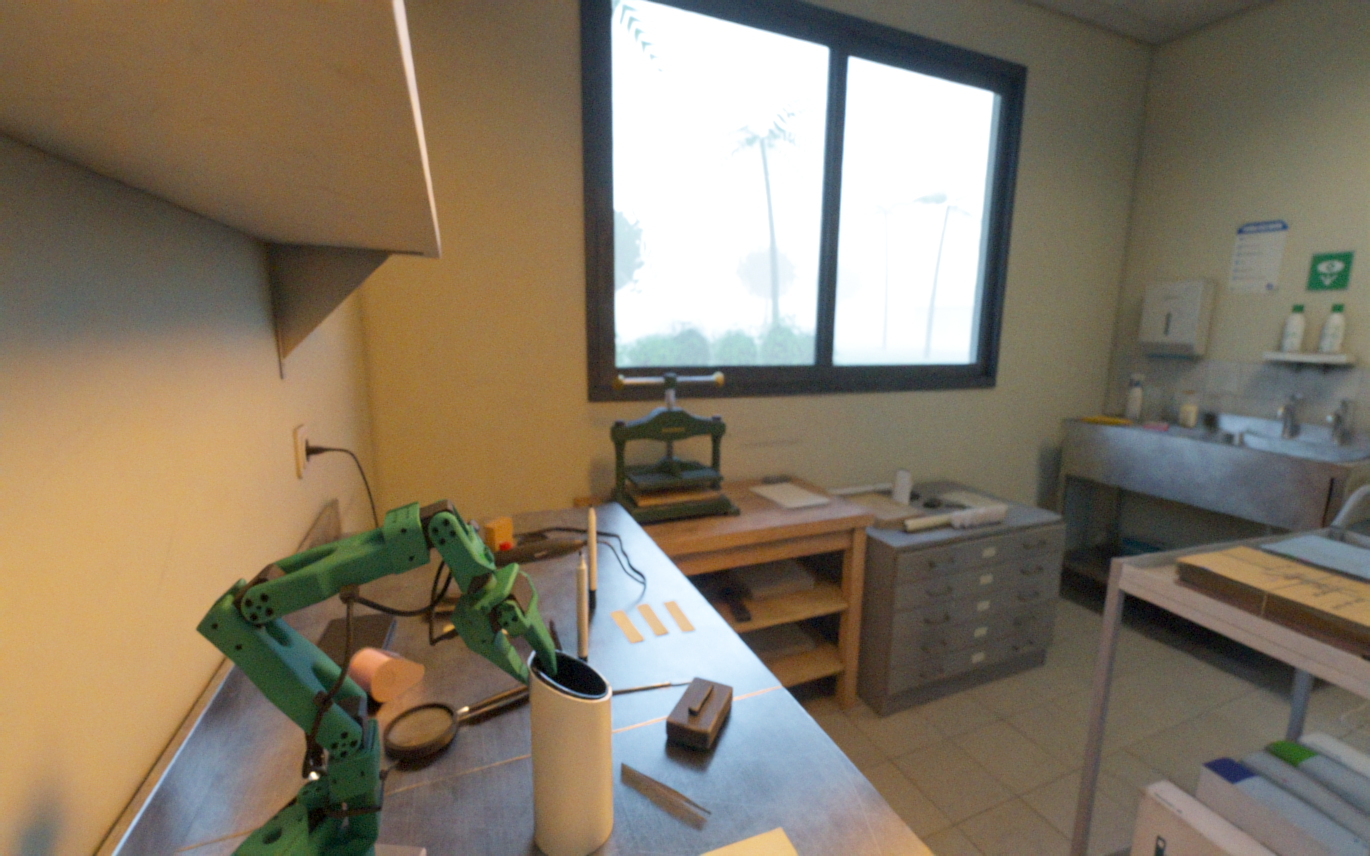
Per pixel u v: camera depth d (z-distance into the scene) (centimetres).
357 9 23.1
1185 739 226.8
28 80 30.9
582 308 227.6
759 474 273.4
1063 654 284.8
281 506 98.9
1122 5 294.2
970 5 279.6
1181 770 210.7
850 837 57.2
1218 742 225.5
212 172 50.2
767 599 233.7
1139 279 349.1
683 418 214.6
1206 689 259.1
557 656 58.0
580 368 231.0
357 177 50.9
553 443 231.4
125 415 54.0
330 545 48.0
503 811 59.4
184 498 64.5
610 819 56.9
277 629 46.6
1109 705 246.5
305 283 102.5
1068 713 241.1
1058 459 361.4
